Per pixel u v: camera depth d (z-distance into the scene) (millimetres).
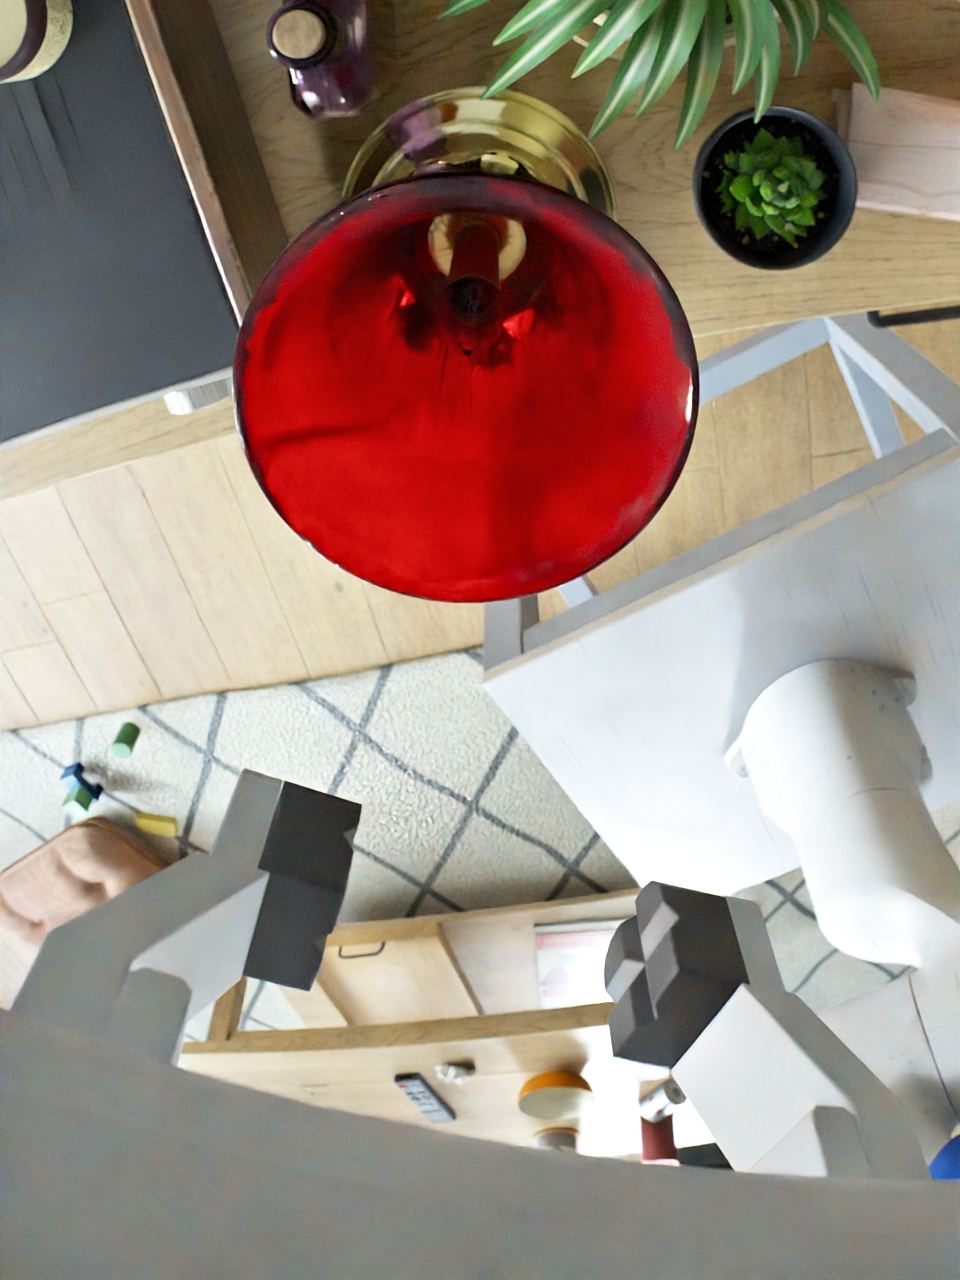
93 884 1724
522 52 337
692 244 508
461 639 1454
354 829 99
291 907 90
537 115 438
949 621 708
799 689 728
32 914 1738
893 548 669
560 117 448
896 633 717
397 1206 52
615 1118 1562
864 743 668
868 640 722
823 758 673
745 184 420
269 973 96
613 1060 1416
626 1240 54
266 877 87
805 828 656
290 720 1553
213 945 84
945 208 426
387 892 1822
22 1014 62
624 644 731
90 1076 53
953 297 513
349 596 1411
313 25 292
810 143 414
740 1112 92
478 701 1515
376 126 473
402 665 1474
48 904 1711
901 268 506
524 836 1711
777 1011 91
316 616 1435
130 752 1531
